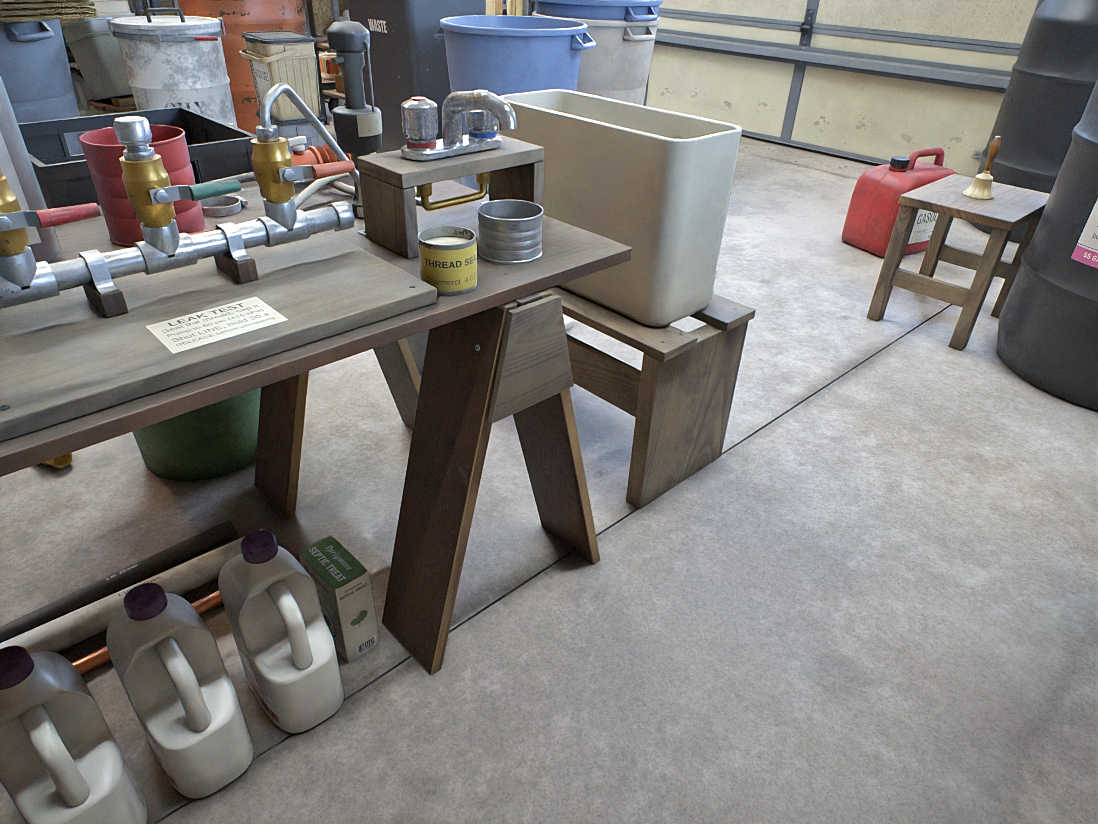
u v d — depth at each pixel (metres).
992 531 1.424
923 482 1.550
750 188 3.429
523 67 2.595
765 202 3.245
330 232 1.022
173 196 0.728
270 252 0.900
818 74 3.909
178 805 0.930
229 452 1.479
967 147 3.516
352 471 1.522
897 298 2.380
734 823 0.932
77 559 1.287
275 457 1.384
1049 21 2.582
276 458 1.381
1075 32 2.504
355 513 1.412
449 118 0.950
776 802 0.957
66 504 1.408
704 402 1.441
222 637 1.154
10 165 0.820
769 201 3.260
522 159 1.004
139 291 0.791
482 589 1.256
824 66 3.864
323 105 4.254
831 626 1.210
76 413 0.613
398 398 1.599
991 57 3.317
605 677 1.113
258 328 0.725
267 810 0.928
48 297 0.713
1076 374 1.793
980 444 1.678
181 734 0.879
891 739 1.039
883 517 1.449
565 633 1.181
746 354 2.017
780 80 4.073
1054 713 1.083
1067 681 1.132
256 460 1.447
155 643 0.849
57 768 0.766
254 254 0.892
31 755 0.804
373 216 0.970
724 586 1.279
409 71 3.189
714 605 1.241
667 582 1.283
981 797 0.971
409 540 1.095
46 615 1.145
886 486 1.534
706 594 1.262
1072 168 1.748
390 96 3.359
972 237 2.924
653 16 2.945
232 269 0.817
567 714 1.057
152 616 0.842
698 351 1.337
